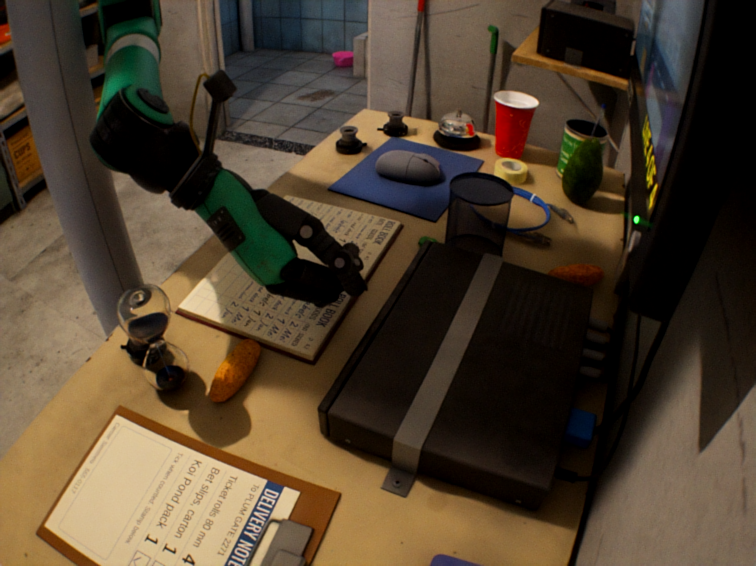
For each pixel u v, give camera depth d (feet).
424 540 1.281
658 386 1.131
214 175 1.542
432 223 2.374
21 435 1.429
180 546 1.212
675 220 0.554
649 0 0.990
